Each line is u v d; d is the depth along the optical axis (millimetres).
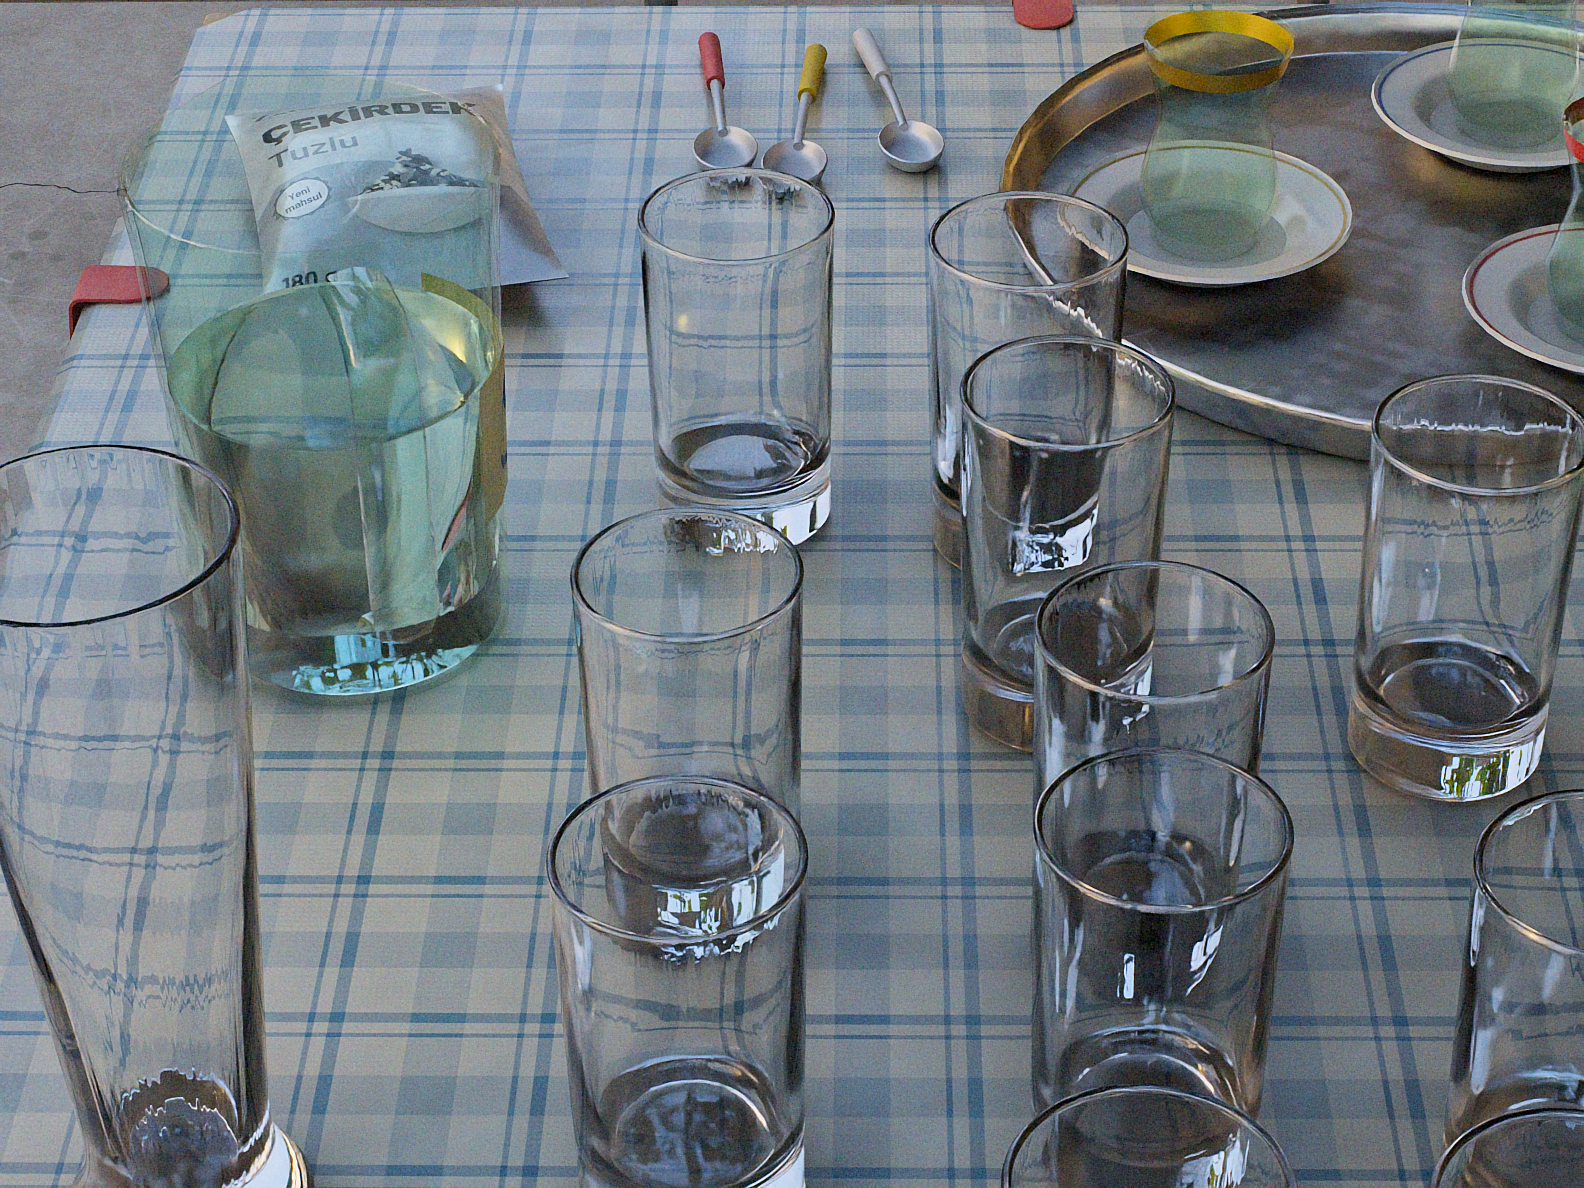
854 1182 878
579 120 1380
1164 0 3185
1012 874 980
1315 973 942
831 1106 901
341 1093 908
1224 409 1170
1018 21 1449
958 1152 886
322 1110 903
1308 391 1192
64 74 3090
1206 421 1182
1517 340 1188
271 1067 917
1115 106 1372
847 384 1206
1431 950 949
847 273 1273
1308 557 1112
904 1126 895
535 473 1161
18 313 2730
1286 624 1081
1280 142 1349
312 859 990
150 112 3024
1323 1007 931
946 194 1323
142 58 3115
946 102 1389
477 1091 908
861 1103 902
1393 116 1331
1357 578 1101
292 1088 910
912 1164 883
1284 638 1074
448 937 960
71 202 2885
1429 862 981
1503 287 1222
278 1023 932
